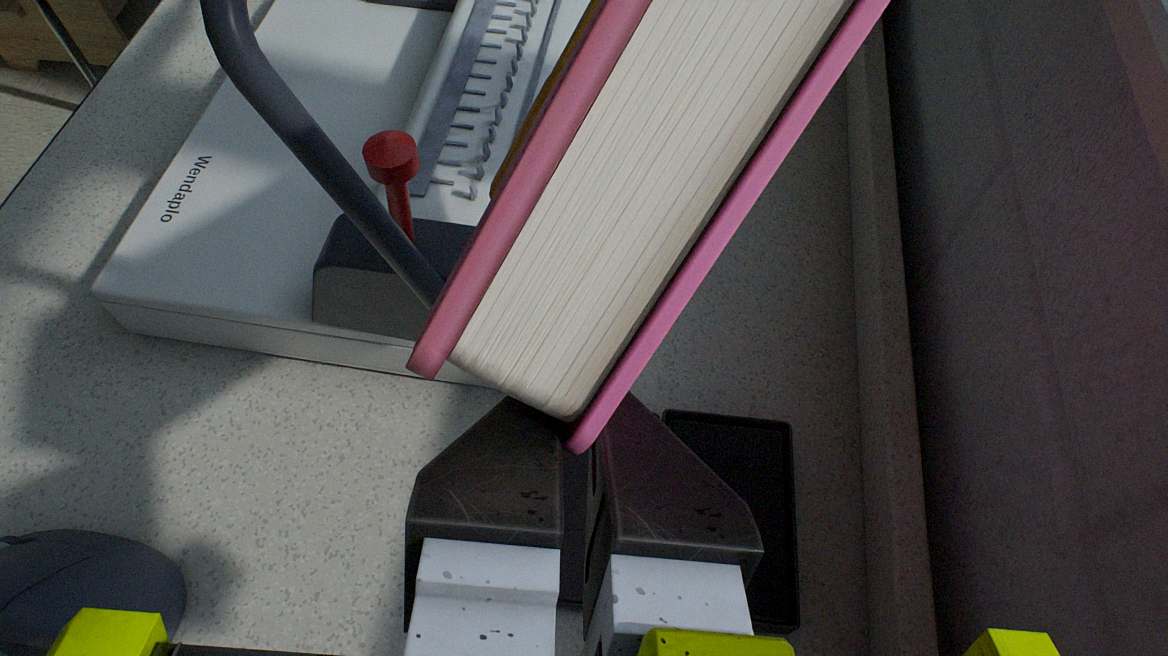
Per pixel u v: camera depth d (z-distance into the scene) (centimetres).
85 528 38.7
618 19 11.6
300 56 51.6
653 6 11.8
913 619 33.2
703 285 47.8
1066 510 28.4
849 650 36.1
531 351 13.9
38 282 47.0
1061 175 32.1
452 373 42.2
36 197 50.8
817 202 51.8
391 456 41.1
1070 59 32.7
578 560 37.9
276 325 40.7
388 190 31.4
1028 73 36.4
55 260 47.9
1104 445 26.6
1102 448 26.7
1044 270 32.3
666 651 10.5
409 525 11.9
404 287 35.2
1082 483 27.5
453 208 38.1
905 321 41.8
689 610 11.7
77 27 171.6
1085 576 26.9
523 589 11.6
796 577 36.4
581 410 14.3
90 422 41.9
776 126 12.3
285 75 50.5
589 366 14.0
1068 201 31.2
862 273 46.3
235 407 42.5
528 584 11.6
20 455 40.8
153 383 43.3
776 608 35.8
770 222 50.7
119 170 52.3
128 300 41.0
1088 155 30.2
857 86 54.4
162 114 55.4
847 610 37.1
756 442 40.4
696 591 12.0
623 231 13.1
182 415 42.2
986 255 38.0
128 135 54.1
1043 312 32.6
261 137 47.3
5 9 167.9
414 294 35.6
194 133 47.4
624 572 12.1
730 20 11.9
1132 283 26.4
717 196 12.9
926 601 33.6
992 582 32.8
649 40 12.0
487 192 38.8
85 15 168.4
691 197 12.9
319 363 44.2
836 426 42.6
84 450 41.0
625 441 14.9
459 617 11.4
